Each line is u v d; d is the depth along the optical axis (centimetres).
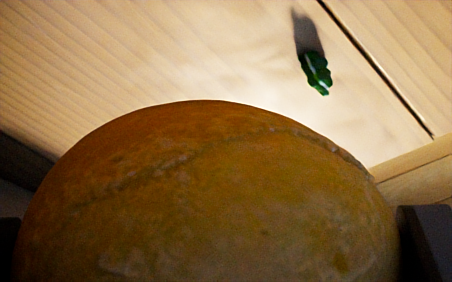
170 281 9.5
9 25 40.7
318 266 9.9
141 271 9.6
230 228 9.7
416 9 45.2
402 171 193.2
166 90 46.4
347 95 49.8
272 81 47.5
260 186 10.1
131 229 9.8
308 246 9.9
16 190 49.6
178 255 9.6
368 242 10.4
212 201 9.9
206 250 9.6
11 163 48.8
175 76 45.7
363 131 52.9
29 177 50.1
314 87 44.7
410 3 44.7
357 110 51.1
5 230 11.5
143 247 9.6
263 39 44.7
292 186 10.2
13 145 47.6
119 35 42.5
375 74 48.8
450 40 47.7
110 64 44.0
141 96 46.4
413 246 11.2
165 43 43.6
